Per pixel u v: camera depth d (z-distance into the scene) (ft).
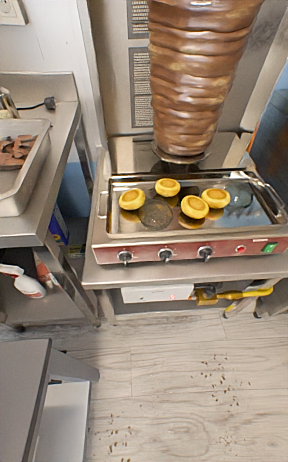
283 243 1.817
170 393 2.946
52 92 2.511
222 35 1.195
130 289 1.970
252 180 2.138
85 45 1.847
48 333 3.464
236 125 2.559
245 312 3.631
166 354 3.244
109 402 2.897
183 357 3.216
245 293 2.493
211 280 1.965
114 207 1.943
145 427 2.742
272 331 3.437
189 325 3.509
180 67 1.349
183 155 1.908
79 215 4.361
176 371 3.104
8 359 1.285
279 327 3.475
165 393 2.947
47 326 3.534
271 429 2.741
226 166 2.170
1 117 2.084
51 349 1.452
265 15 1.851
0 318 2.872
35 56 2.303
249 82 2.210
